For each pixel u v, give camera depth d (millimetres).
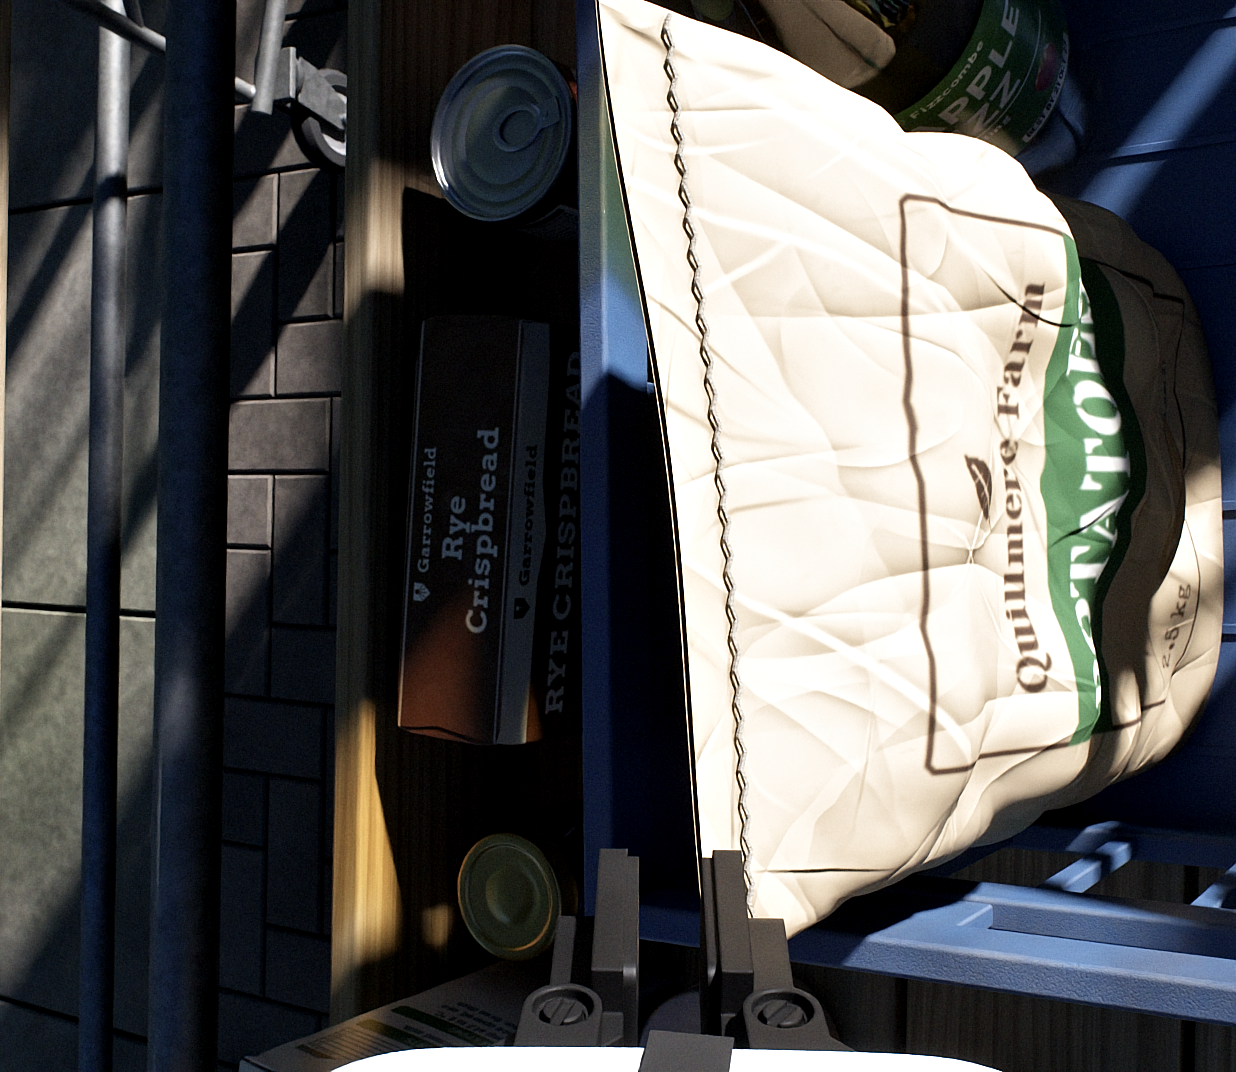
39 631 2260
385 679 688
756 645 361
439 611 653
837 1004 683
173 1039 832
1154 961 394
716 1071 191
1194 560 555
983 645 406
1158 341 490
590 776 473
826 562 372
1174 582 544
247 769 2033
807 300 373
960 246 404
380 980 689
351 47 680
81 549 2210
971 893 475
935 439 386
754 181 370
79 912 2209
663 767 500
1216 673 586
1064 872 514
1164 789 596
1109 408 456
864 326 380
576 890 652
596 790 472
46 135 2257
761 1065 194
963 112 509
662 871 499
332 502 1949
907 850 386
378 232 677
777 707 363
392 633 691
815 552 370
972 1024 649
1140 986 384
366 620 677
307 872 1969
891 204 385
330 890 1948
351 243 680
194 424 831
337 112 1844
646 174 351
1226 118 585
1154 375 488
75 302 2219
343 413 682
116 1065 2165
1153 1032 609
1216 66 587
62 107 2237
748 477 364
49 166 2253
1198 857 563
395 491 691
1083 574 454
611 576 471
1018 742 420
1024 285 421
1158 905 456
